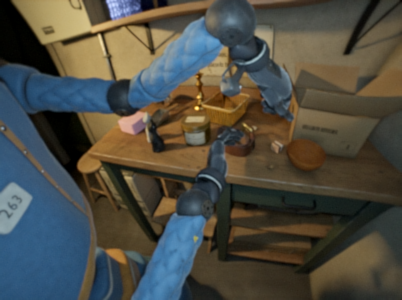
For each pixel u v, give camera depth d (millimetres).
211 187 340
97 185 1743
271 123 688
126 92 372
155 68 299
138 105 385
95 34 855
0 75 295
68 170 1989
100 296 417
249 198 592
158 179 1561
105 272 471
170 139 675
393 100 318
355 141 447
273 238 893
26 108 334
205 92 897
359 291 550
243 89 824
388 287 470
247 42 228
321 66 551
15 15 1031
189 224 288
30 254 214
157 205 1460
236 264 1051
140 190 1200
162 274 241
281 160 525
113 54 914
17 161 241
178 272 249
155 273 241
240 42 213
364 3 502
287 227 729
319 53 615
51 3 693
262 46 241
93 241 363
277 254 899
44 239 241
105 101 379
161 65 286
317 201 503
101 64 979
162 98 372
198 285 975
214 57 248
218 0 187
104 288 433
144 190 1249
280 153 549
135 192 1198
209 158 414
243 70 251
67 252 277
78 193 446
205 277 1011
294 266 952
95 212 1480
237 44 218
